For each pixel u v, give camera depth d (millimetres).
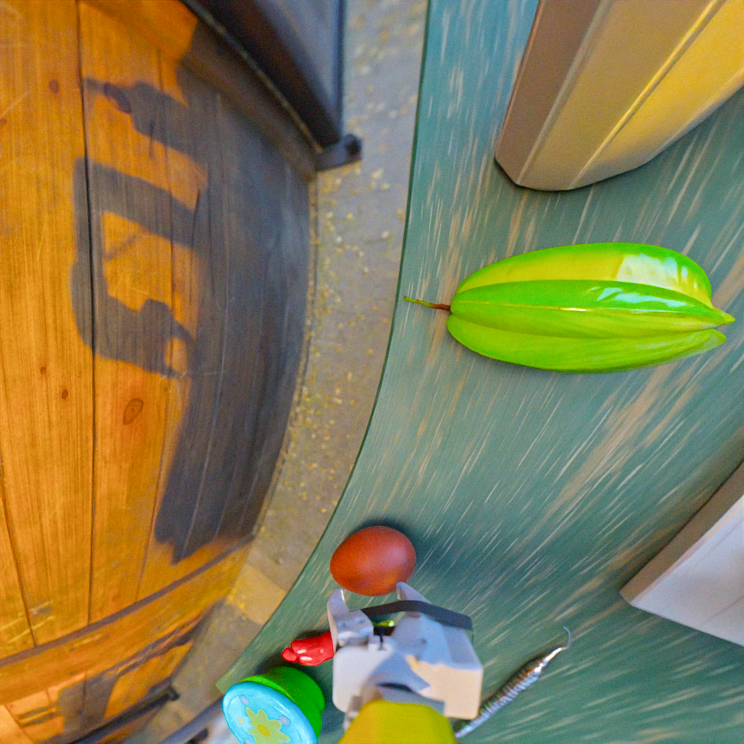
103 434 371
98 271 267
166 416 411
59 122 158
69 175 198
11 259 228
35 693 671
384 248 245
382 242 243
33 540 401
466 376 69
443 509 96
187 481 504
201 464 502
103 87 142
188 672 1263
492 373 55
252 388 484
